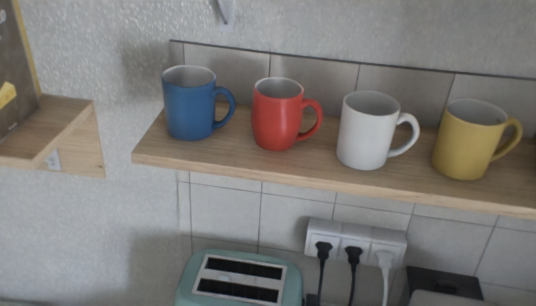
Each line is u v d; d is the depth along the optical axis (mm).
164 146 757
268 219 1038
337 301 1146
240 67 852
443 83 818
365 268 1075
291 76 848
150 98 924
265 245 1081
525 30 766
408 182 721
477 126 677
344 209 993
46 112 894
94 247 1174
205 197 1029
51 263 1225
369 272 1080
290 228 1043
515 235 968
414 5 766
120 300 1270
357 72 827
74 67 912
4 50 787
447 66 811
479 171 724
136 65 890
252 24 817
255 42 833
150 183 1040
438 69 815
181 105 733
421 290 879
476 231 976
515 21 761
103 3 836
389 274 1074
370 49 812
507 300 1064
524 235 965
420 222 983
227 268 1013
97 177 1038
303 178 717
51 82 937
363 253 995
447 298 867
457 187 719
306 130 826
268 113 720
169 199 1058
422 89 828
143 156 736
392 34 794
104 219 1118
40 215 1138
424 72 812
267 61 839
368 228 999
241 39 834
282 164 738
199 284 956
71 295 1284
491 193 712
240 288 958
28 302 1321
